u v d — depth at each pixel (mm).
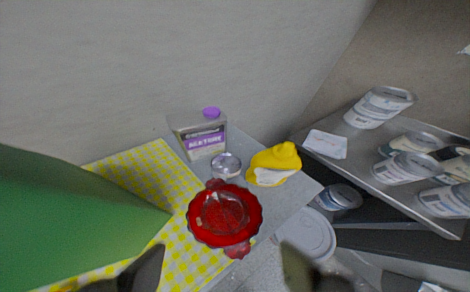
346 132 697
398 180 475
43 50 215
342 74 805
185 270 254
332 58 732
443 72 567
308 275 69
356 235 807
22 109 251
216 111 291
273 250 949
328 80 873
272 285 835
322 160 585
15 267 100
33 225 96
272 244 972
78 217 121
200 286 240
